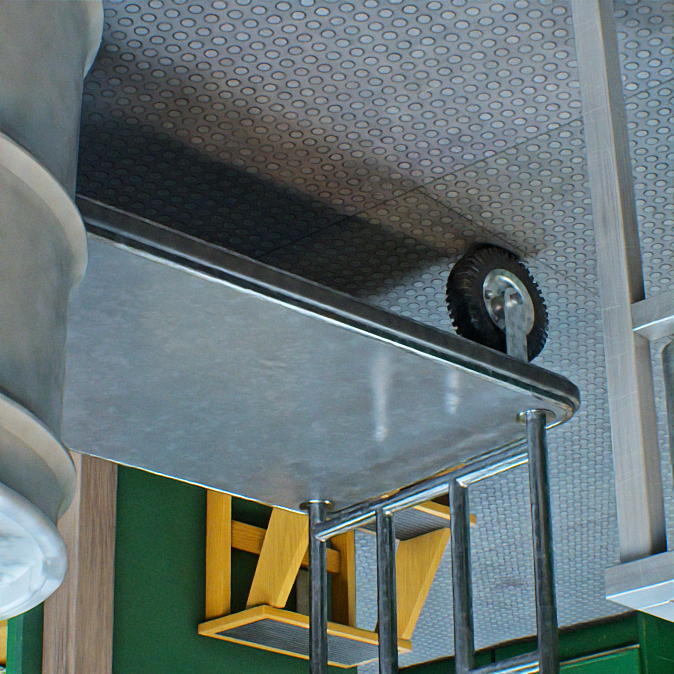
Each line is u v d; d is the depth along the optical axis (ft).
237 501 11.624
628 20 7.493
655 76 7.895
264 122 8.230
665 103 8.104
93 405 8.818
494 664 8.682
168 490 11.158
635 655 15.565
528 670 8.513
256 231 9.199
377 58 7.757
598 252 5.802
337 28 7.542
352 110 8.146
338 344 8.194
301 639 11.057
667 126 8.289
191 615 10.975
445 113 8.179
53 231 5.174
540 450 8.881
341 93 8.013
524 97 8.057
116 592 10.545
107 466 10.387
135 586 10.682
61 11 5.429
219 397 8.741
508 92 8.018
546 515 8.736
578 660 16.057
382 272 9.644
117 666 10.364
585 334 10.406
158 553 10.920
